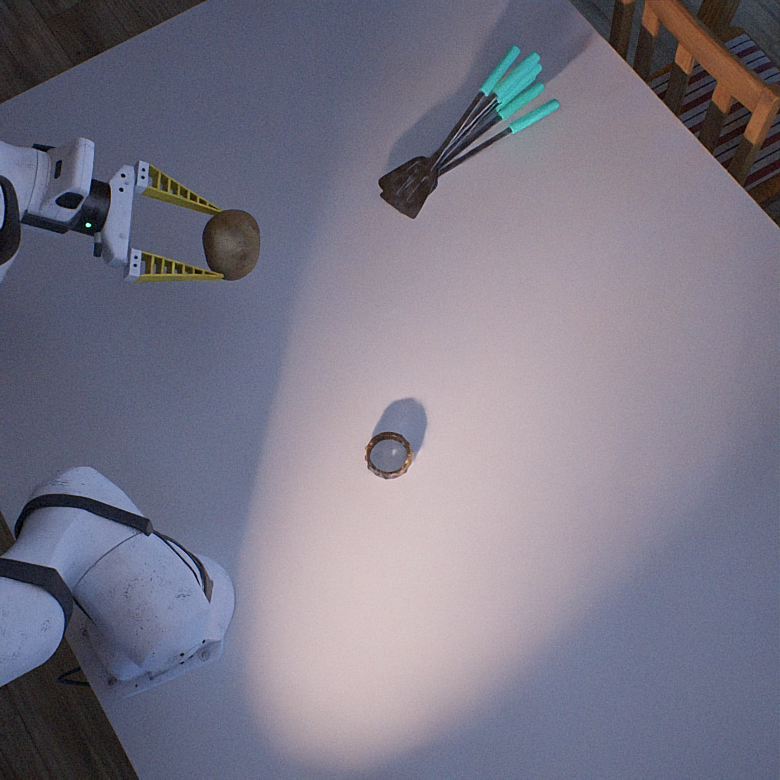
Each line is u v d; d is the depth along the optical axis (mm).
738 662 1293
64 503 972
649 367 1450
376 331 1474
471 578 1335
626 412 1424
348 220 1546
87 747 2030
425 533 1359
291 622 1314
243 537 1357
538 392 1436
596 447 1404
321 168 1582
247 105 1629
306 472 1392
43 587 882
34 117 1621
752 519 1364
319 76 1650
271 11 1702
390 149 1595
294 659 1296
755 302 1490
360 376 1447
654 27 1687
